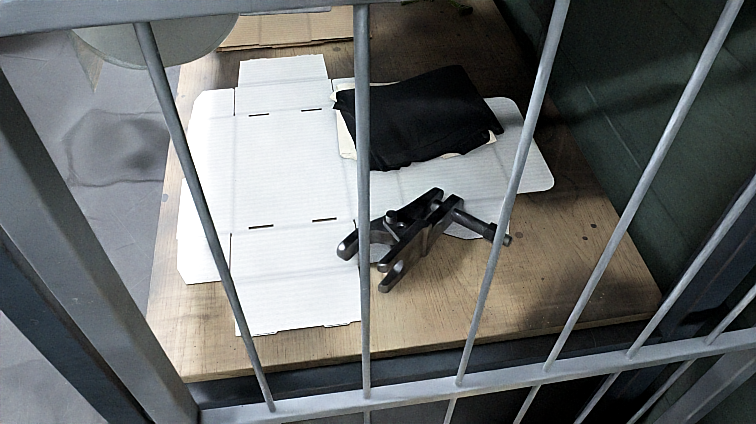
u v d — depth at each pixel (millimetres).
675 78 663
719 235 348
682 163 668
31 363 987
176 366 606
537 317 649
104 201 1251
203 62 988
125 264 1136
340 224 737
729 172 591
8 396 945
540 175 799
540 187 784
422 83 903
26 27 176
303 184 785
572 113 942
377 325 642
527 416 932
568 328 412
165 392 372
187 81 950
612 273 690
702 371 669
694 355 483
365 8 196
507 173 802
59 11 174
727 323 455
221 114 887
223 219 742
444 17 1092
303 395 619
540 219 748
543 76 230
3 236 366
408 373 622
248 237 722
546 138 857
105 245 1168
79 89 1530
